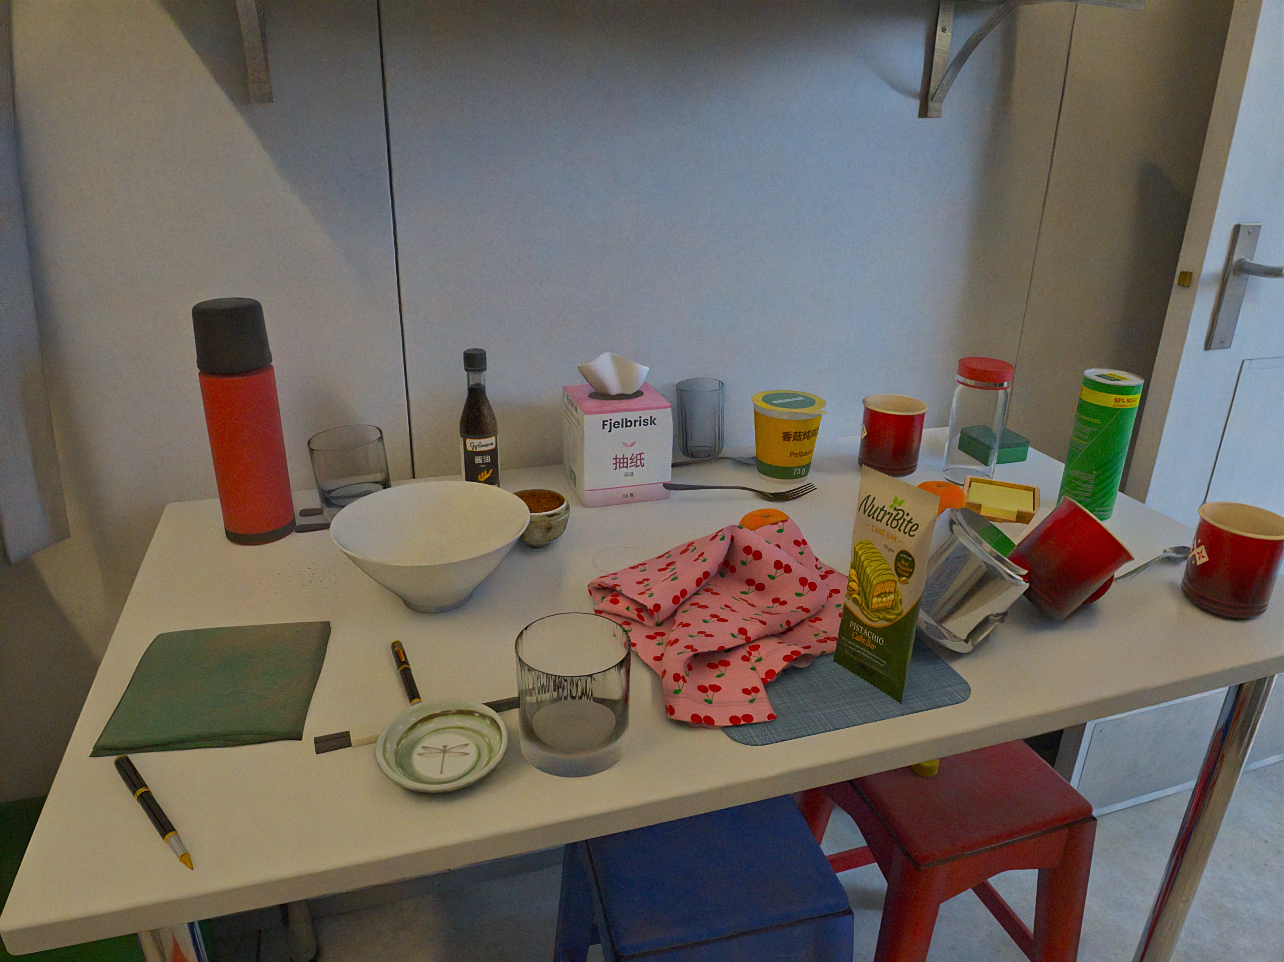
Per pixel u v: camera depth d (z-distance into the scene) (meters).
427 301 1.087
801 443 1.139
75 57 0.883
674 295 1.184
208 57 0.921
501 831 0.594
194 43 0.912
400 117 1.001
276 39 0.934
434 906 1.410
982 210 1.283
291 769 0.643
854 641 0.745
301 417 1.091
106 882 0.540
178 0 0.893
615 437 1.059
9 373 0.913
